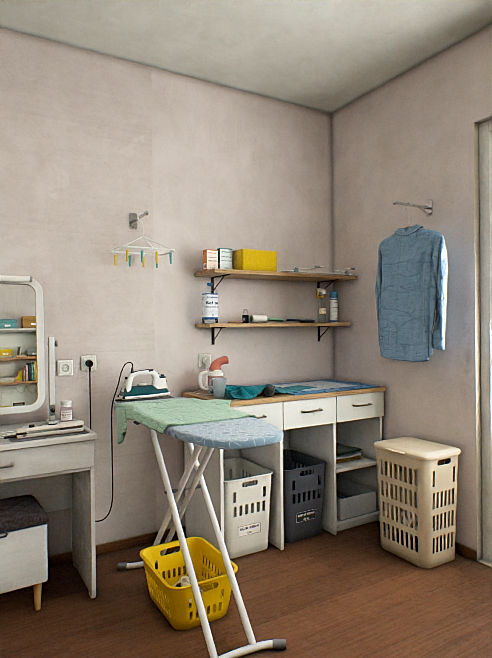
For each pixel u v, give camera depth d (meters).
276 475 2.855
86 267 2.759
